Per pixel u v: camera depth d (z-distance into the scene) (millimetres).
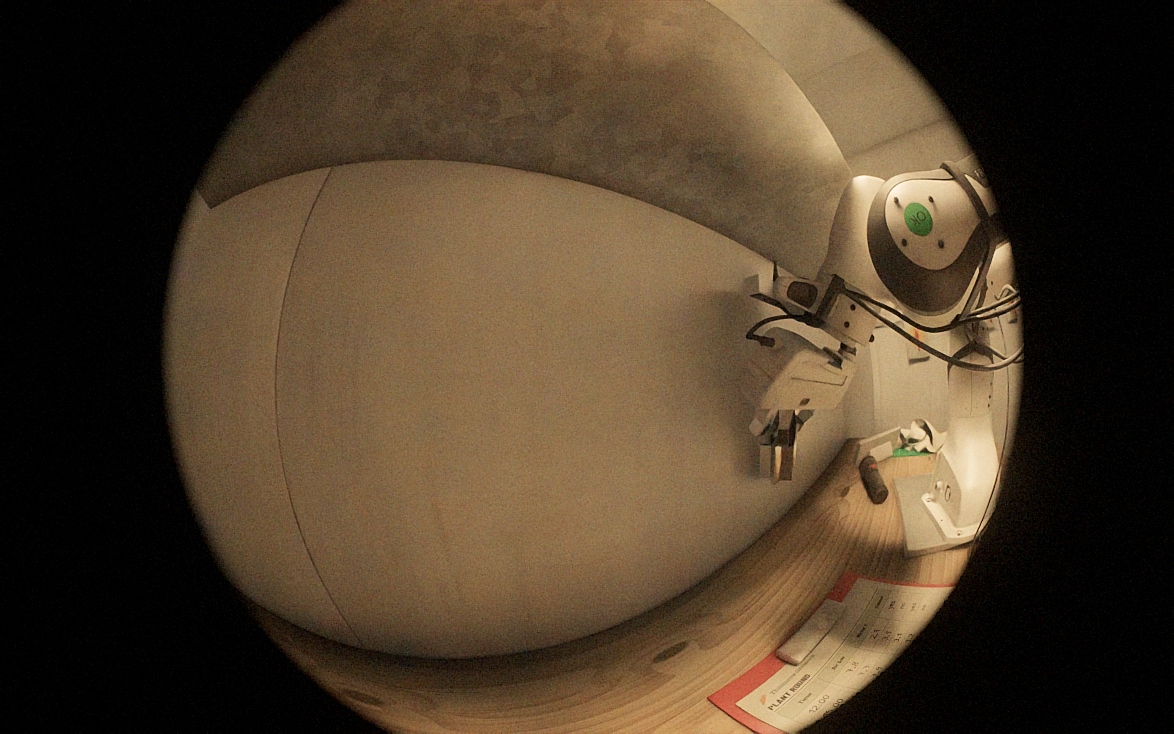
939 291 54
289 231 108
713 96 125
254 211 75
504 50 86
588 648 147
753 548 276
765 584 191
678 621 173
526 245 209
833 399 252
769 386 207
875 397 1200
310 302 122
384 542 122
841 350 234
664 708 59
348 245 140
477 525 159
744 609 162
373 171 149
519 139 175
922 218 51
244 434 70
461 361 175
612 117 159
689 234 307
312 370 120
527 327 200
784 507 350
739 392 306
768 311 376
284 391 104
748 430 307
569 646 150
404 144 144
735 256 352
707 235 327
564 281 220
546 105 143
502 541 164
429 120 129
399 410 150
